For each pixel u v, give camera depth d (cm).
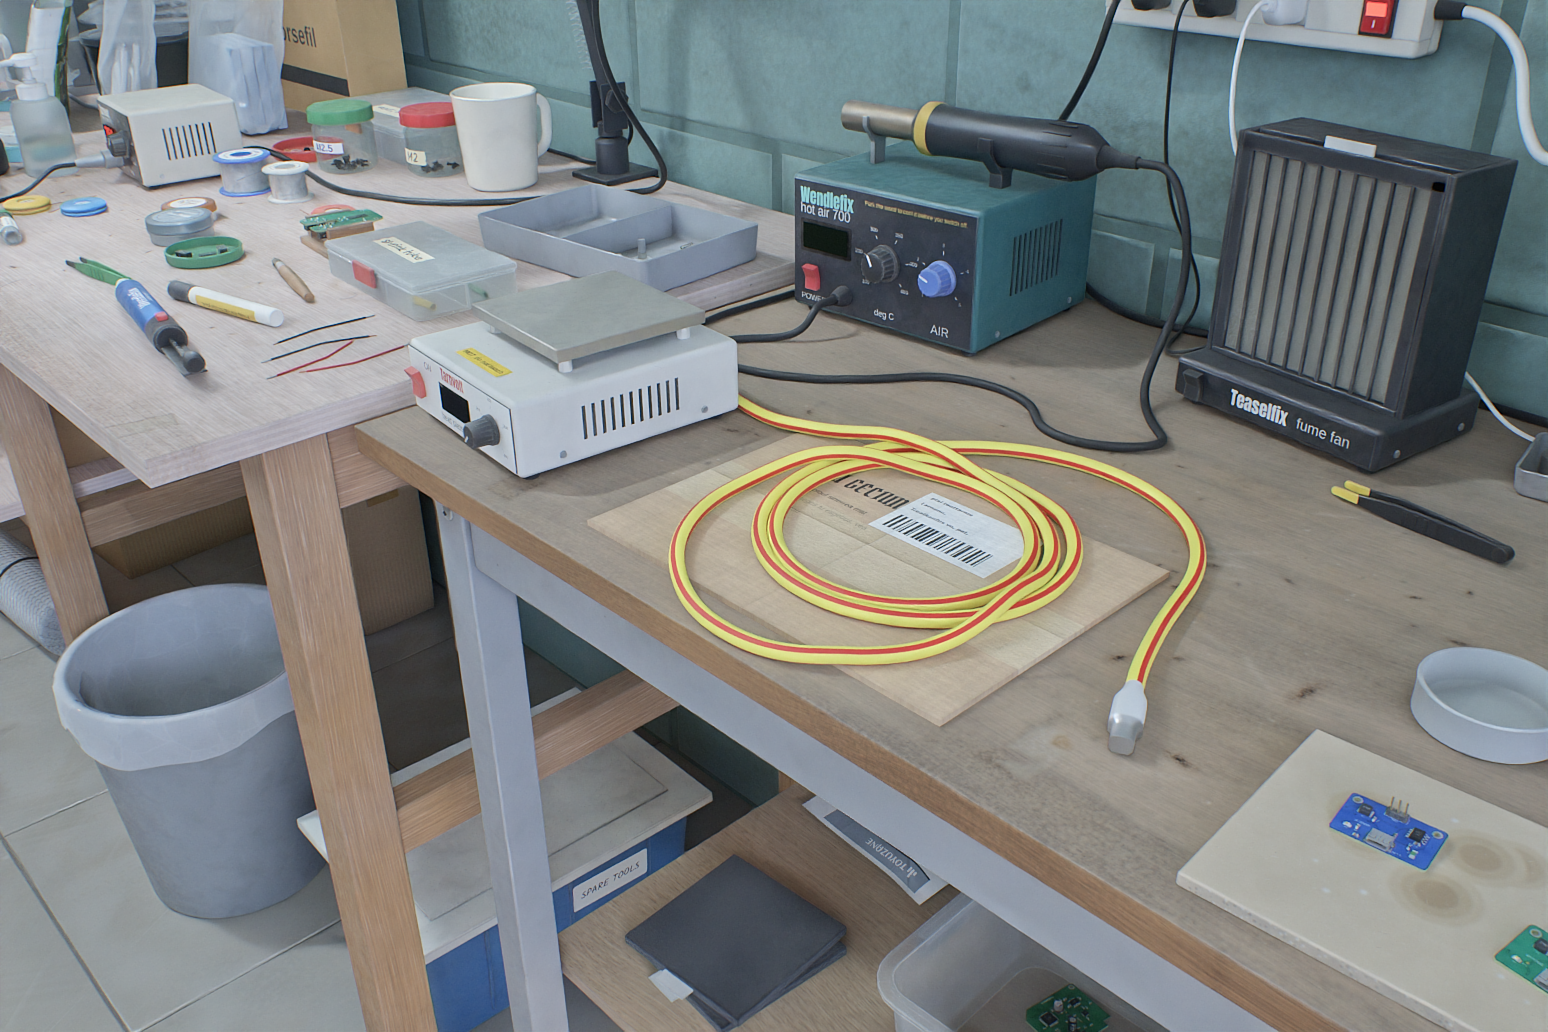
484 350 78.0
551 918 99.6
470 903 128.3
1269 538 67.7
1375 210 70.9
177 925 147.1
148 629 151.1
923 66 106.2
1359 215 71.7
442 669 189.5
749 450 77.4
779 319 96.4
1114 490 72.5
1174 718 54.7
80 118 159.7
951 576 64.2
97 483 150.2
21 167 138.8
